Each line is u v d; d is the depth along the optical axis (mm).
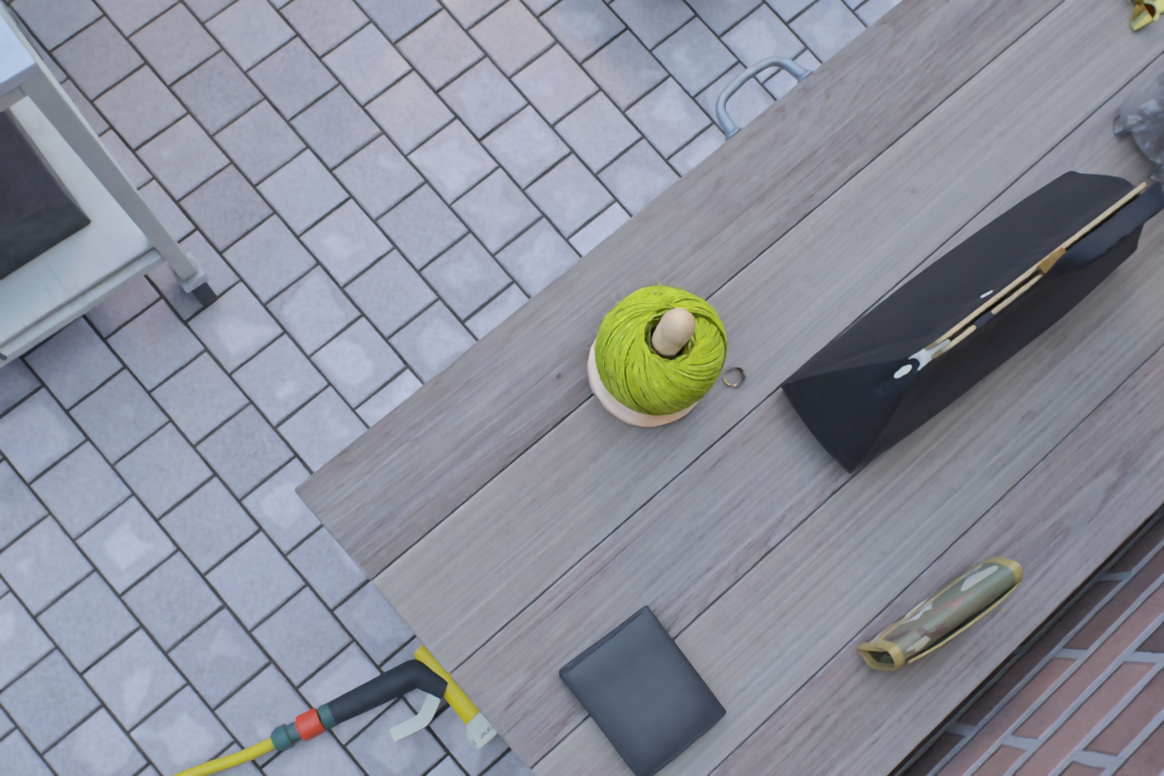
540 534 1065
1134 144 1201
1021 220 1071
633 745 1019
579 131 1766
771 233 1143
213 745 1549
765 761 1046
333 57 1750
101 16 1731
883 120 1178
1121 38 1223
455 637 1041
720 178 1149
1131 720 888
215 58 1731
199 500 1607
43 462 1597
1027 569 1104
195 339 1650
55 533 1580
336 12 1764
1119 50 1220
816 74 1181
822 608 1078
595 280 1117
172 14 1738
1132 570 1144
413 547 1052
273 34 1747
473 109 1755
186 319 1656
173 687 1557
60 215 1381
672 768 1037
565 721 1036
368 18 1772
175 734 1547
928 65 1195
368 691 1546
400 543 1052
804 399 1064
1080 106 1203
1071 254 847
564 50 1790
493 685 1036
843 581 1084
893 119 1179
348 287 1685
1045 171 1185
